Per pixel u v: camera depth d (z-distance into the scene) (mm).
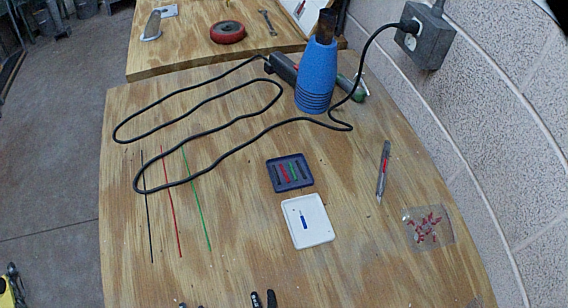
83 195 1531
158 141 598
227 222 513
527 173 352
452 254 489
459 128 504
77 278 1288
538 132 312
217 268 472
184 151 586
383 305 444
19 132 1782
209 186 548
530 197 352
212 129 607
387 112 666
